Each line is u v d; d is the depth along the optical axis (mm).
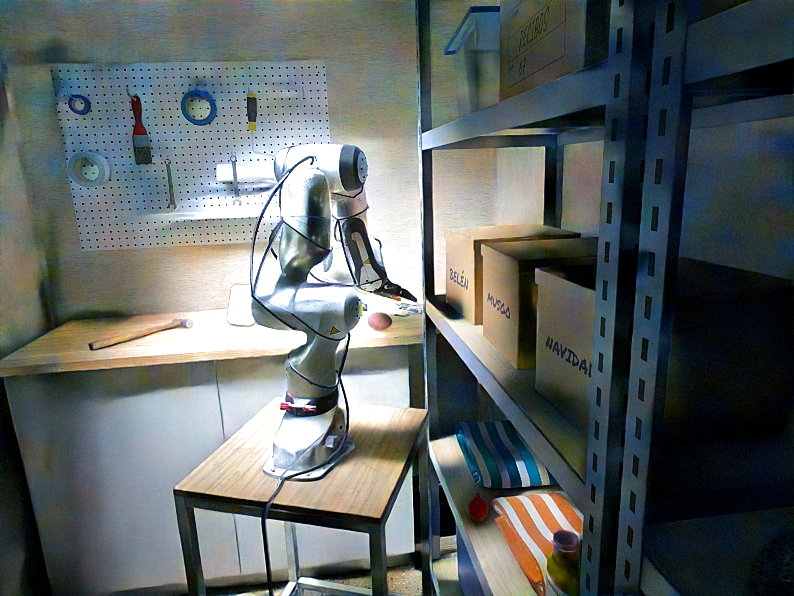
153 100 1771
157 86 1763
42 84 1734
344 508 985
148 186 1830
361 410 1390
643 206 445
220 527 1661
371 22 1827
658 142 420
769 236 796
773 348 650
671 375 633
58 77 1717
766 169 793
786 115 745
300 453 1091
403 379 1631
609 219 499
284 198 1101
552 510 1165
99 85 1739
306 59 1825
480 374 981
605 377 527
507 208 1910
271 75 1803
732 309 623
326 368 1141
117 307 1929
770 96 769
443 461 1474
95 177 1801
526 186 1720
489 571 1065
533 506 1178
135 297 1929
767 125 786
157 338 1641
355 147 1163
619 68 466
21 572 1619
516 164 1794
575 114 930
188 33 1758
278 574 1781
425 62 1370
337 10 1804
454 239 1299
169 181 1817
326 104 1848
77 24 1709
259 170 1814
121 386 1517
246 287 1751
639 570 490
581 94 540
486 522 1213
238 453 1197
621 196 477
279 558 1715
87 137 1769
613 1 468
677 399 642
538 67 749
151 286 1928
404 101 1901
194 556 1107
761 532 503
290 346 1533
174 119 1793
